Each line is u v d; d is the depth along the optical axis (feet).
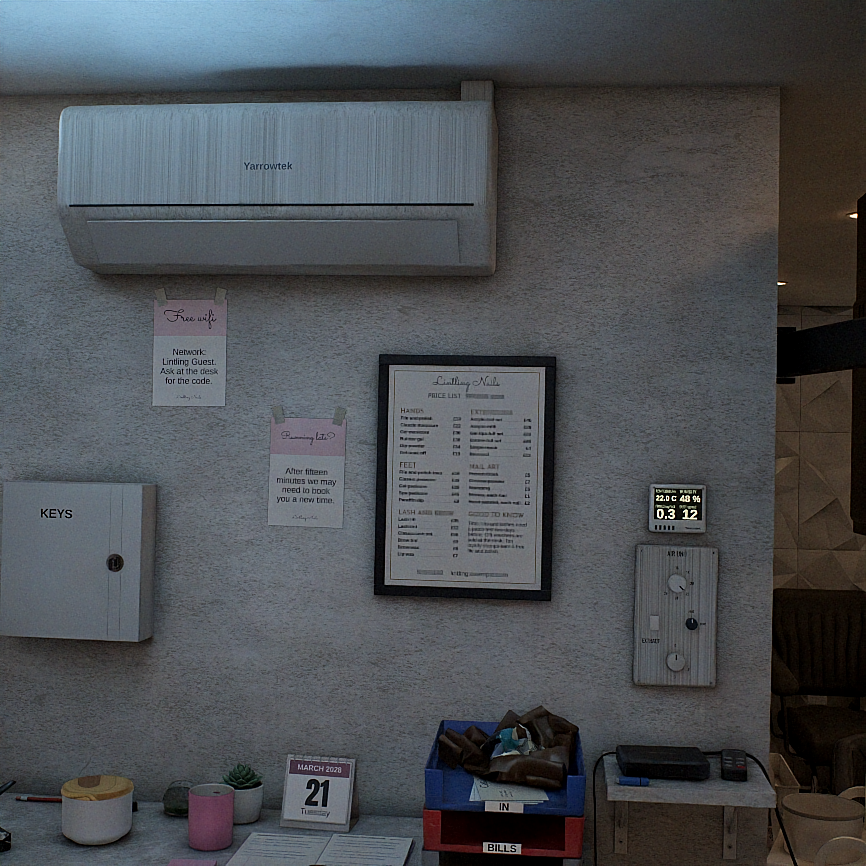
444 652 7.273
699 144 7.179
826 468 17.256
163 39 6.561
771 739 17.261
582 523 7.201
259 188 6.796
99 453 7.542
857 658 15.583
